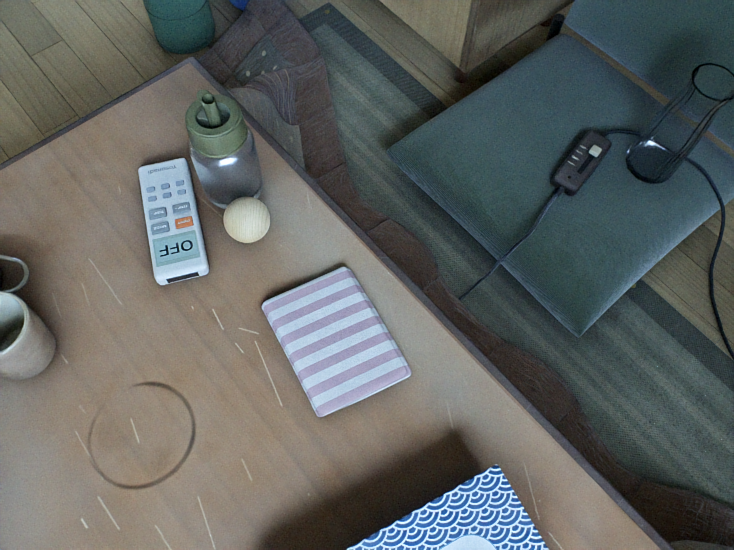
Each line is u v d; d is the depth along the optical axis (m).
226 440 0.622
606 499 0.601
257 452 0.617
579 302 0.997
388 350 0.652
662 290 1.121
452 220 1.175
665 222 1.049
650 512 0.937
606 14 1.147
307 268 0.705
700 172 1.088
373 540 0.526
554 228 1.027
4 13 1.400
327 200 0.744
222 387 0.645
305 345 0.650
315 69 1.309
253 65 1.312
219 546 0.580
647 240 1.032
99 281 0.695
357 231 0.726
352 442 0.622
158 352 0.660
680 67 1.089
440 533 0.529
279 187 0.751
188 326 0.673
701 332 1.083
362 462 0.614
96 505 0.594
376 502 0.598
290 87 1.263
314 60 1.320
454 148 1.099
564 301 1.005
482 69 1.342
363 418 0.632
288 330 0.657
